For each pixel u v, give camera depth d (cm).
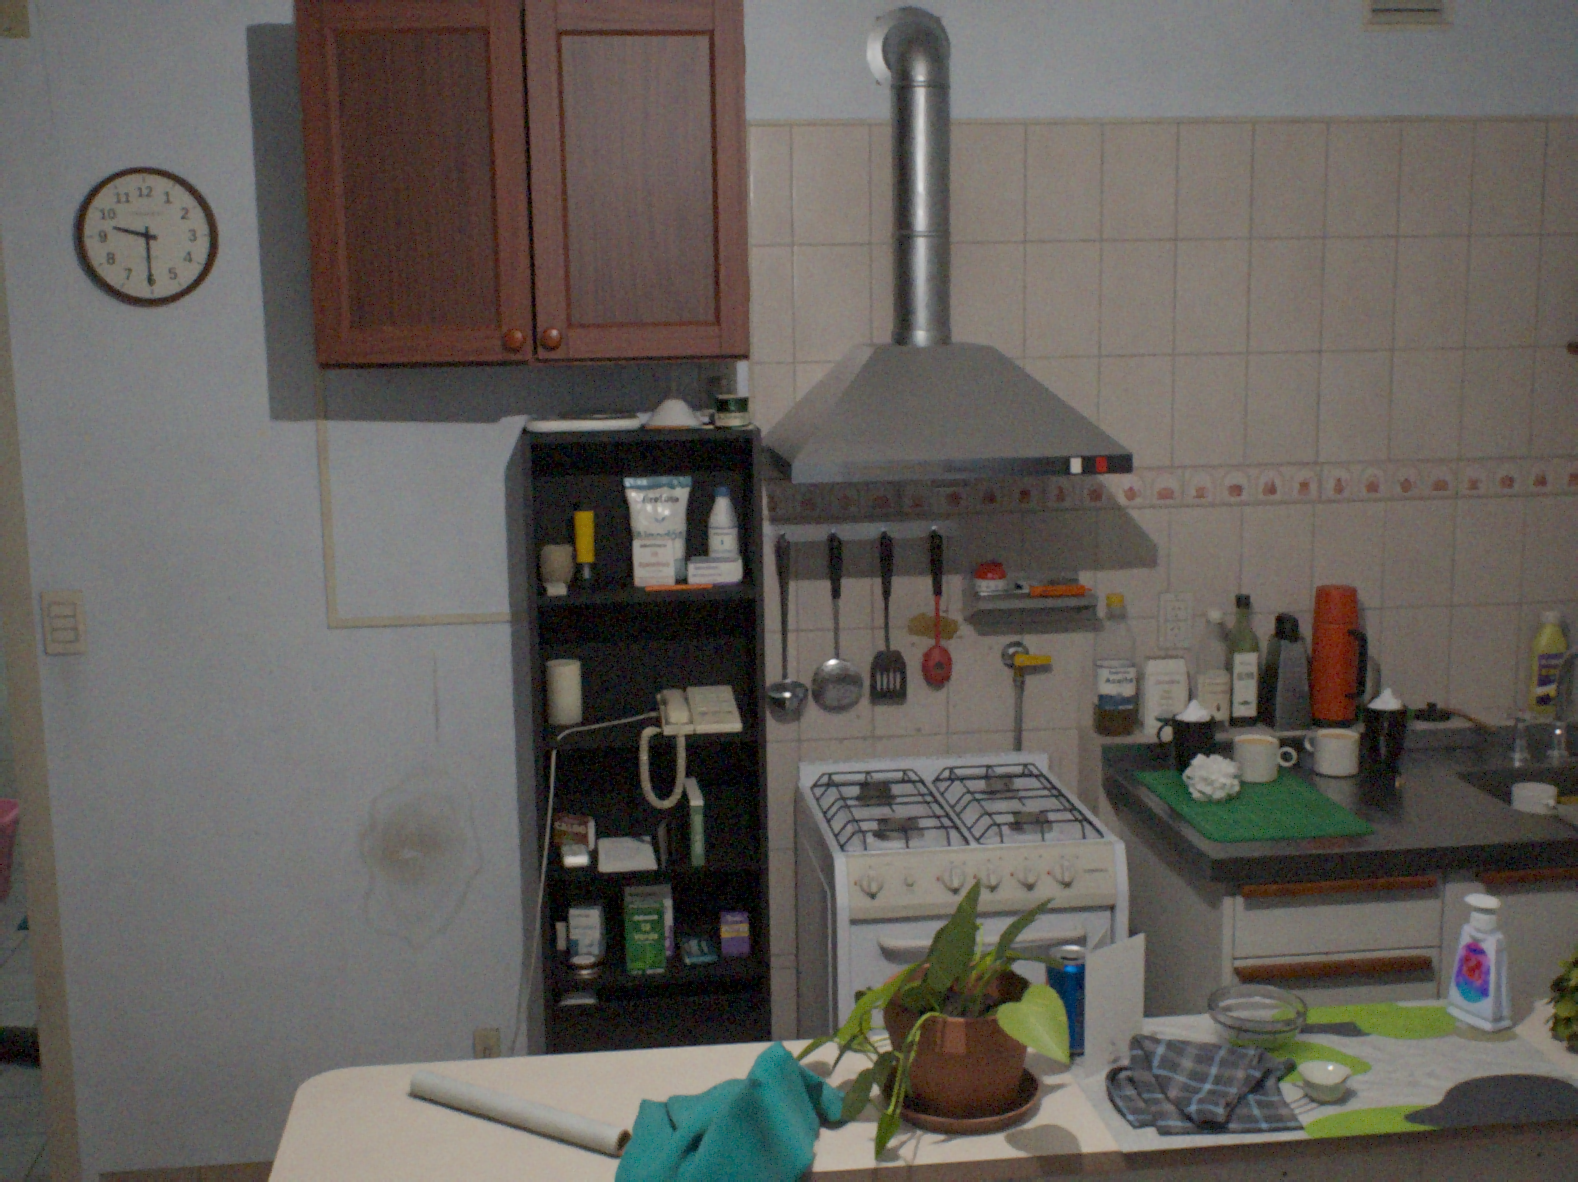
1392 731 359.0
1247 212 367.1
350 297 316.0
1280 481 377.2
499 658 363.8
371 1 307.1
